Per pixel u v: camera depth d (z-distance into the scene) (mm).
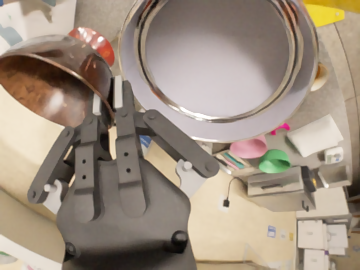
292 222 1120
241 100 227
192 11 142
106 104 94
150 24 168
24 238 143
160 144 101
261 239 728
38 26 190
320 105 257
